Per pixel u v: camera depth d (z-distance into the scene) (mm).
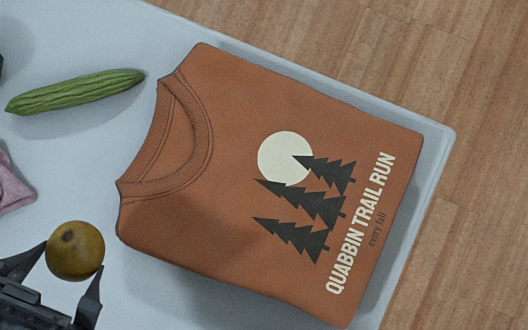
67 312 760
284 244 704
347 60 1514
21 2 772
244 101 711
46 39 771
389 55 1514
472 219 1501
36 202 764
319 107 704
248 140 707
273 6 1518
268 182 708
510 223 1501
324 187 708
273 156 707
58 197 764
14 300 459
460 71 1513
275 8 1518
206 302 760
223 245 704
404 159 701
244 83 710
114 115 767
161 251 700
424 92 1511
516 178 1505
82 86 730
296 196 710
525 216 1502
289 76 769
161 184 711
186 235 706
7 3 772
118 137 767
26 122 767
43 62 770
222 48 770
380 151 705
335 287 700
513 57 1514
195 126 712
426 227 1501
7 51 770
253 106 711
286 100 707
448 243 1499
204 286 761
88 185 765
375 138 704
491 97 1511
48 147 766
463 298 1495
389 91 1511
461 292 1496
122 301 760
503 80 1512
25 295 465
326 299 698
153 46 770
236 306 760
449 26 1517
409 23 1517
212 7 1518
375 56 1514
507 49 1515
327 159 707
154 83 769
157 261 762
